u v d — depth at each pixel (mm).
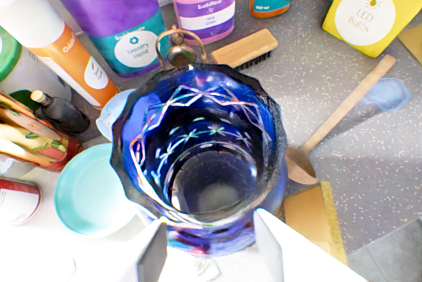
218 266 322
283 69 435
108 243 337
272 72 434
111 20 319
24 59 323
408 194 347
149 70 435
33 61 340
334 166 366
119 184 363
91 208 351
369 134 383
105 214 347
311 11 484
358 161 368
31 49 274
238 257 325
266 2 443
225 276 318
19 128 272
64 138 346
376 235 329
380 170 362
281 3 454
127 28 340
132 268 58
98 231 329
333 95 412
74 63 308
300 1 495
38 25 249
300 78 427
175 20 489
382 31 389
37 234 345
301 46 453
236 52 405
